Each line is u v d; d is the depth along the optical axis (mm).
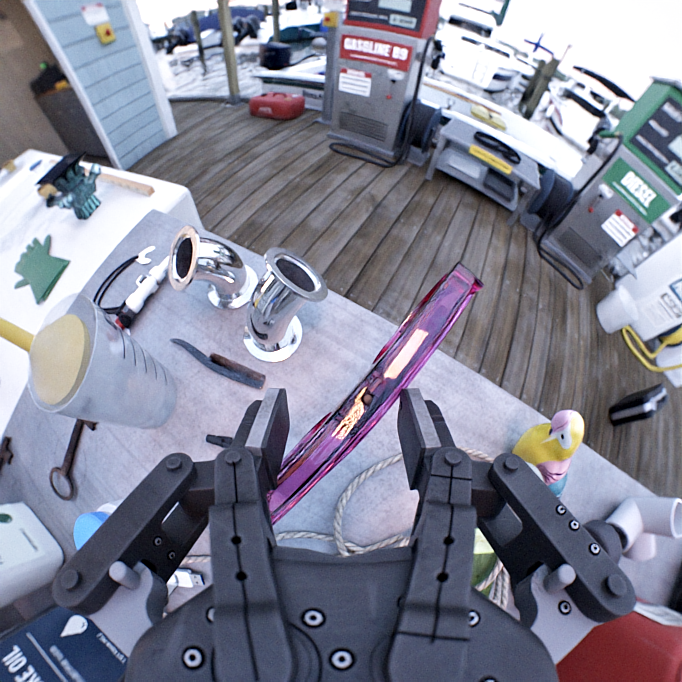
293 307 201
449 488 63
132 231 303
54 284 347
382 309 1289
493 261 1479
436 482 65
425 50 787
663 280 1020
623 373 1301
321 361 256
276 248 201
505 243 1560
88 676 66
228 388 240
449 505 54
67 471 178
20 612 98
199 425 226
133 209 425
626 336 1391
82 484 182
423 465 81
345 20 896
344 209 1521
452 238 1507
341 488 217
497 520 67
